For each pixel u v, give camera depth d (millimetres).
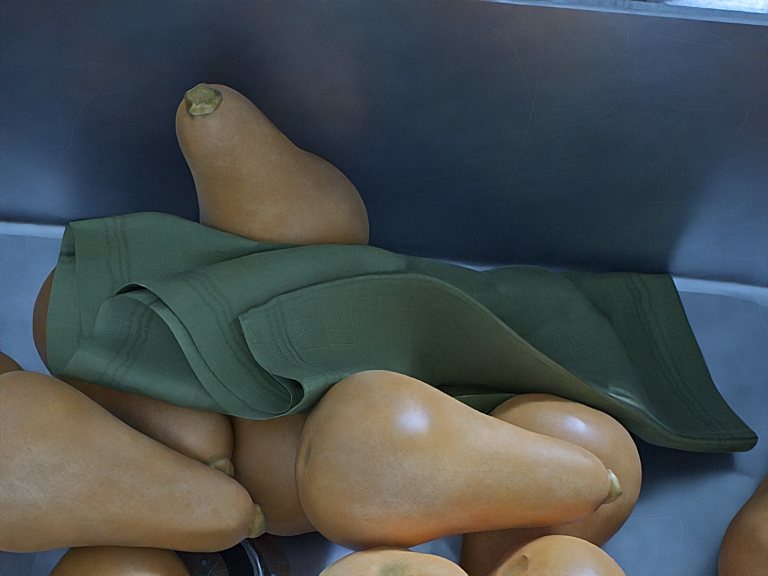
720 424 846
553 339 844
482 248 884
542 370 803
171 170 856
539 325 842
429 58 782
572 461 752
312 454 740
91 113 828
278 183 780
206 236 794
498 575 756
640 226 861
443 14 760
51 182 870
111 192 872
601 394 801
